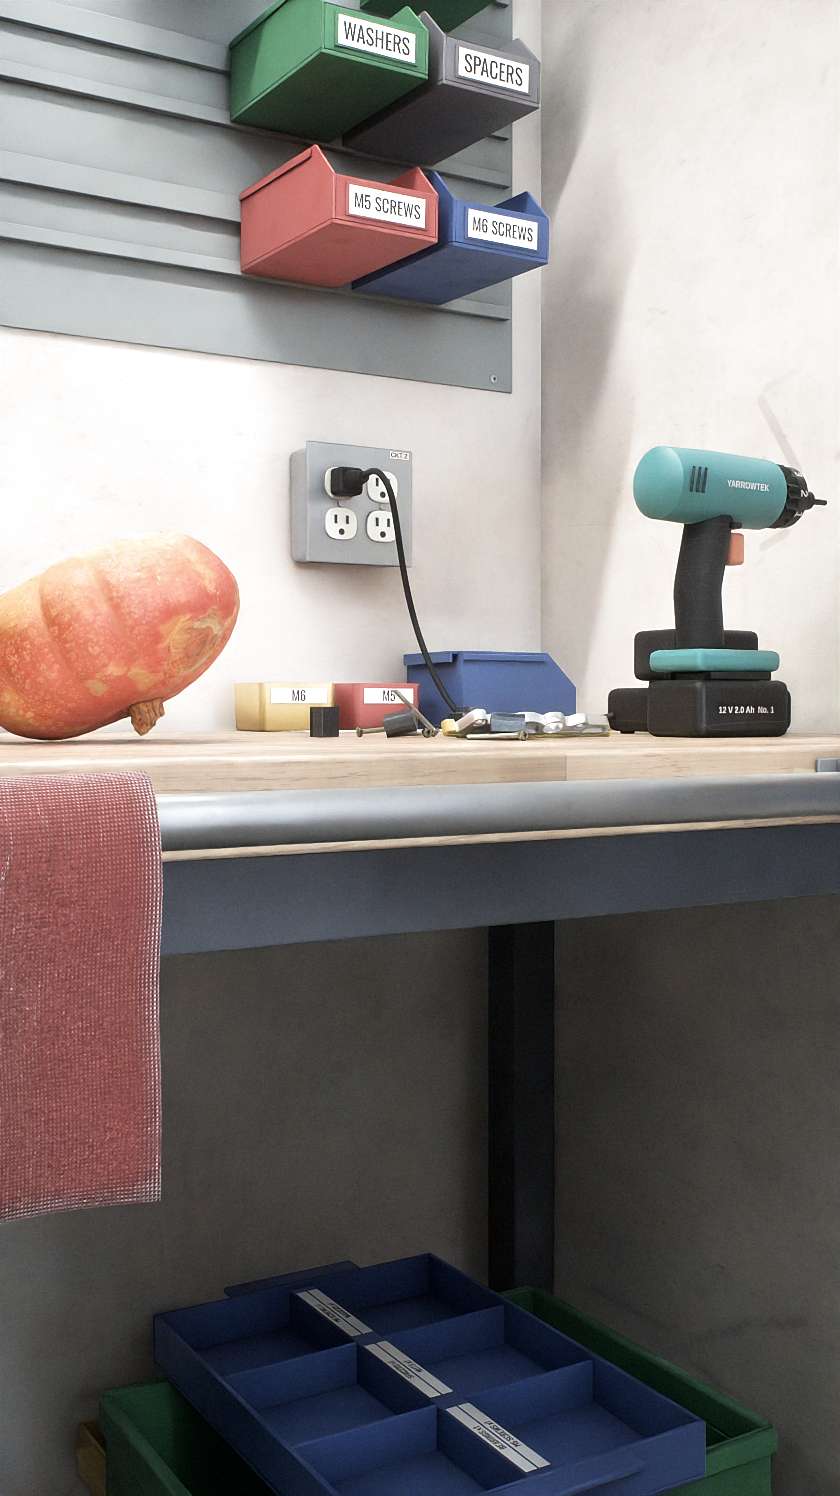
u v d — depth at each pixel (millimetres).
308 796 584
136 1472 1037
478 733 999
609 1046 1511
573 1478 918
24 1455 1329
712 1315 1382
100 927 518
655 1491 970
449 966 1553
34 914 506
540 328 1594
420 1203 1541
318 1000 1473
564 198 1555
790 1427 1297
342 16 1231
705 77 1365
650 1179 1457
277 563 1439
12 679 874
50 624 859
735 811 698
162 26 1361
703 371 1373
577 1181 1561
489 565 1567
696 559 1060
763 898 875
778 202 1287
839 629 1234
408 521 1459
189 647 891
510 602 1582
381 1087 1513
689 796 681
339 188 1235
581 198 1529
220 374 1403
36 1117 511
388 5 1447
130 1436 1052
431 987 1542
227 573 918
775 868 879
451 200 1296
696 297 1380
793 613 1279
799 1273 1285
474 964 1569
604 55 1493
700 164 1373
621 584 1482
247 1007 1433
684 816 683
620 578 1484
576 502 1545
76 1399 1353
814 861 895
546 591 1593
